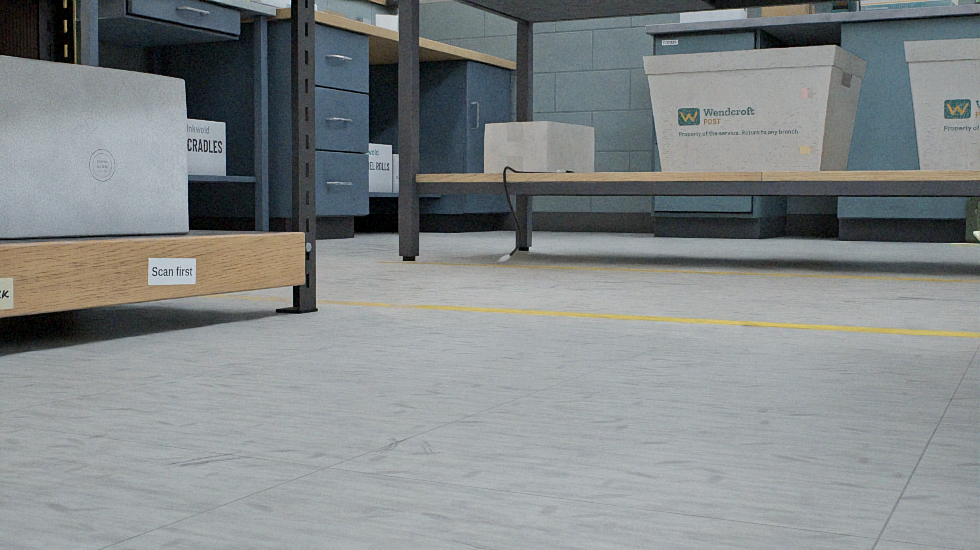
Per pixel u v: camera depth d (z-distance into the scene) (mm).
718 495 596
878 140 4422
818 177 2437
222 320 1451
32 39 1724
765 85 2660
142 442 720
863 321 1471
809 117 2623
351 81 4472
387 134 5556
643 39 5488
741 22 4605
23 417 799
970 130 2480
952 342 1252
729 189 2526
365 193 4591
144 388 926
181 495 591
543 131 2945
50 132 1265
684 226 4866
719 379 986
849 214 4488
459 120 5374
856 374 1017
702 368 1051
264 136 4171
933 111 2504
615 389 932
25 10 1710
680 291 1952
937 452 699
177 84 1426
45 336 1273
